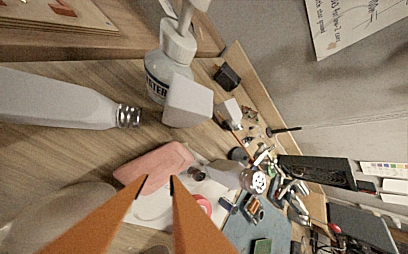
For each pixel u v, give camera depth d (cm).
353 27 16.0
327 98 24.5
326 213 36.9
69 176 9.0
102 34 12.3
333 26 16.9
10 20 8.3
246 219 21.2
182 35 7.3
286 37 20.7
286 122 35.4
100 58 13.4
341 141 30.3
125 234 10.4
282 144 41.8
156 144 13.8
